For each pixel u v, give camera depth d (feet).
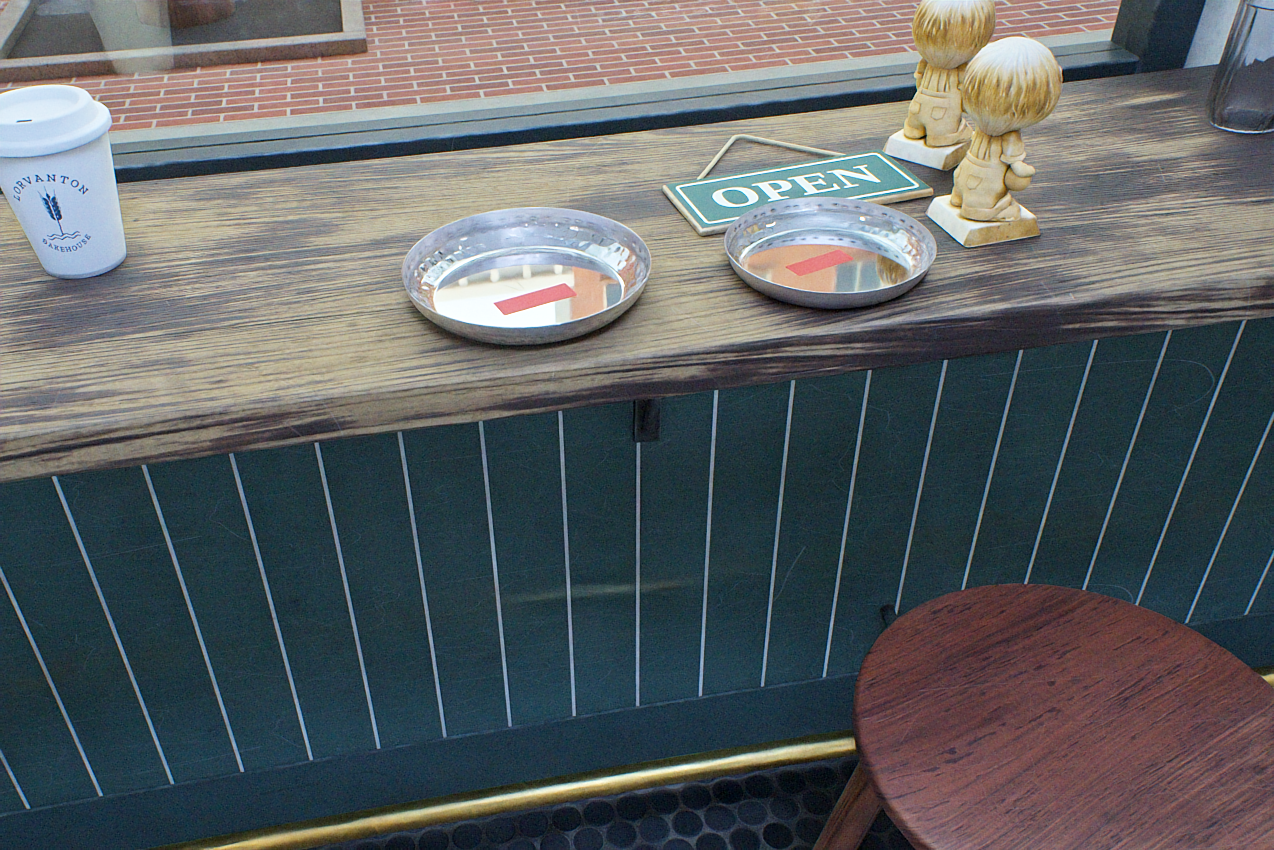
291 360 2.586
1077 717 2.940
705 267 2.850
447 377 2.511
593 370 2.553
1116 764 2.824
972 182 2.836
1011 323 2.670
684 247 2.938
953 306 2.652
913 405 4.391
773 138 3.453
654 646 4.966
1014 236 2.882
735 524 4.612
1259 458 4.874
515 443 4.183
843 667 5.257
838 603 4.993
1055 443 4.632
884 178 3.153
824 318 2.636
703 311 2.684
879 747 2.878
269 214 3.181
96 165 2.787
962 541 4.886
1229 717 2.913
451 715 5.011
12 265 2.993
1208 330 4.410
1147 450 4.740
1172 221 2.926
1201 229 2.886
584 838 5.191
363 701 4.864
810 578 4.871
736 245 2.888
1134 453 4.738
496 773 5.278
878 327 2.616
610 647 4.924
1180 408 4.629
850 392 4.302
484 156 3.441
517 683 4.961
